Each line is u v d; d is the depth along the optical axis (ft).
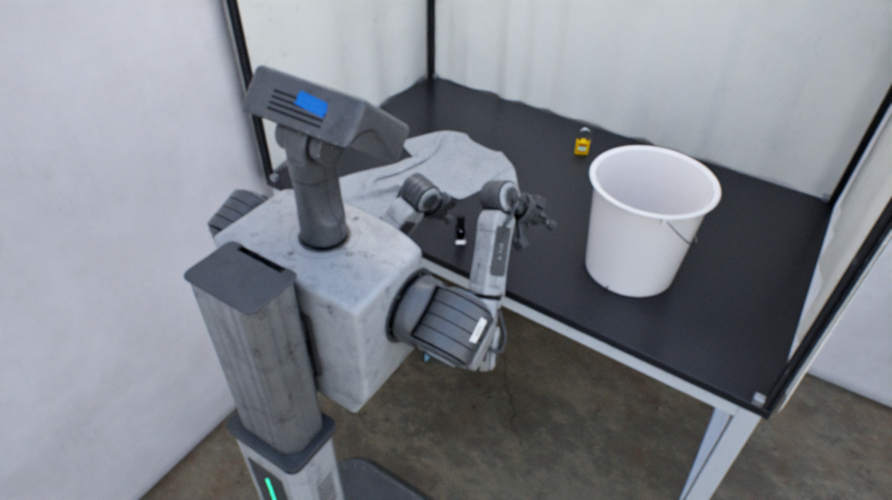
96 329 4.918
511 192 3.977
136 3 4.209
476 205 5.494
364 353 2.850
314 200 2.759
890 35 4.720
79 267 4.583
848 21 4.839
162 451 6.137
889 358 6.730
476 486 6.251
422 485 6.251
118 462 5.672
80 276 4.618
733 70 5.532
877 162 4.334
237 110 5.333
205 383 6.317
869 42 4.823
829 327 3.544
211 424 6.656
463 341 2.814
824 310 3.266
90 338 4.901
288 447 3.163
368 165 5.970
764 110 5.544
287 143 2.604
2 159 3.842
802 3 4.926
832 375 7.247
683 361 4.165
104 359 5.097
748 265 4.924
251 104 2.625
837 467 6.466
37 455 4.881
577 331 4.519
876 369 6.891
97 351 5.006
